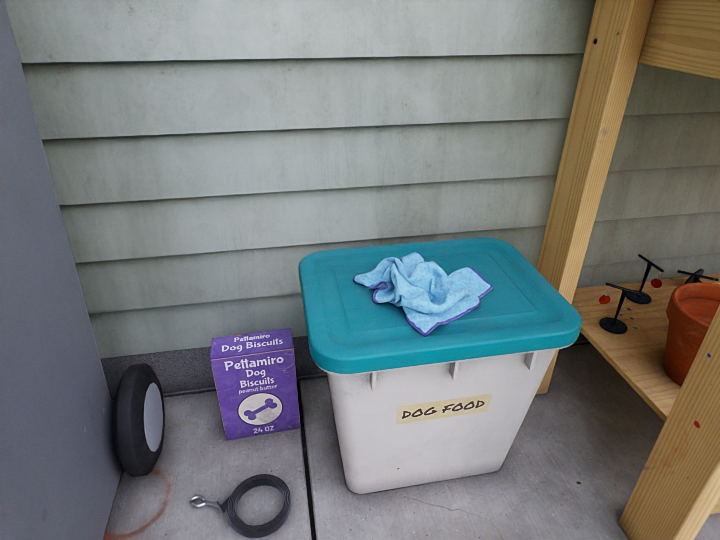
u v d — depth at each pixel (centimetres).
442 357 65.9
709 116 99.6
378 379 69.2
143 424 83.1
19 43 70.8
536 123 93.2
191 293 96.8
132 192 84.5
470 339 66.6
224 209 90.0
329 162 88.8
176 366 105.0
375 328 69.2
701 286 81.6
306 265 83.9
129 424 79.6
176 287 95.7
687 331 74.2
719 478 63.3
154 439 88.1
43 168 61.8
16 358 53.2
